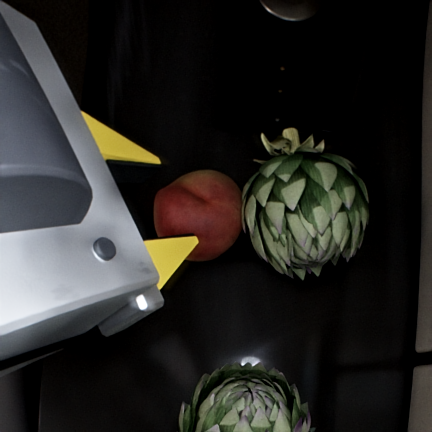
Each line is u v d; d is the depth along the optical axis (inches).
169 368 14.39
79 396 14.16
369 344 14.95
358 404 15.07
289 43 13.41
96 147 3.60
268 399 10.92
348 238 11.99
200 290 14.29
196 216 11.33
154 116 13.60
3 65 2.06
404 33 14.16
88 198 2.85
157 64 13.43
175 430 14.56
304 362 14.79
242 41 13.08
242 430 10.18
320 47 13.46
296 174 10.26
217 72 13.66
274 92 13.62
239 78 13.46
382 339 14.98
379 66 14.18
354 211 10.91
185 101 13.65
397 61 14.23
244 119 13.33
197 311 14.33
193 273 14.22
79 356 14.06
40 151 2.15
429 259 13.60
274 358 14.69
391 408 15.19
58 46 42.68
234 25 12.98
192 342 14.39
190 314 14.32
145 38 13.31
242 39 13.07
